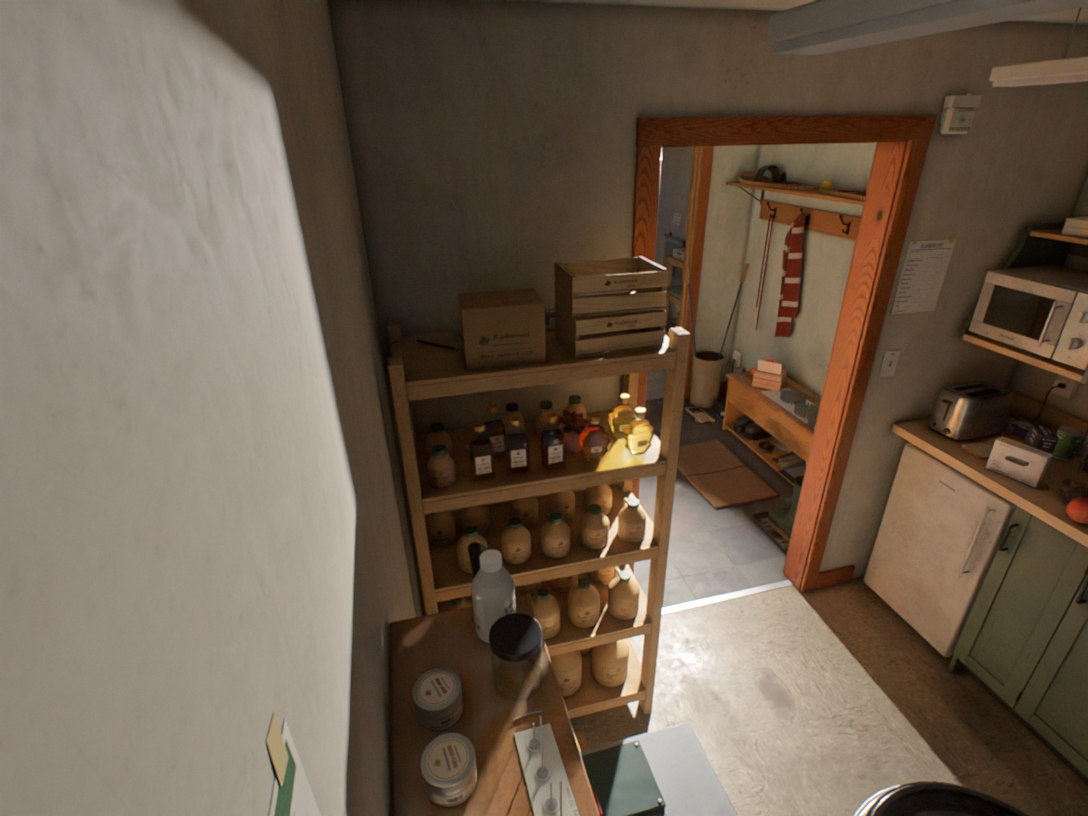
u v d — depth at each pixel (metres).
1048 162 2.062
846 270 3.380
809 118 1.743
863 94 1.773
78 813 0.141
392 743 0.732
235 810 0.235
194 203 0.280
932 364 2.350
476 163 1.576
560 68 1.527
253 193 0.401
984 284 2.169
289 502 0.391
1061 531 1.816
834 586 2.798
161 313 0.227
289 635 0.349
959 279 2.192
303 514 0.428
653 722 2.173
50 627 0.140
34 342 0.148
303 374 0.496
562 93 1.555
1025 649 2.004
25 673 0.130
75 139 0.180
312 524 0.454
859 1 0.614
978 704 2.209
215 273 0.299
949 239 2.098
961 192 2.022
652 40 1.555
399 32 1.402
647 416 4.497
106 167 0.197
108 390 0.181
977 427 2.244
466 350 1.411
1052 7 0.483
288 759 0.312
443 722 0.739
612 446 1.765
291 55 0.660
